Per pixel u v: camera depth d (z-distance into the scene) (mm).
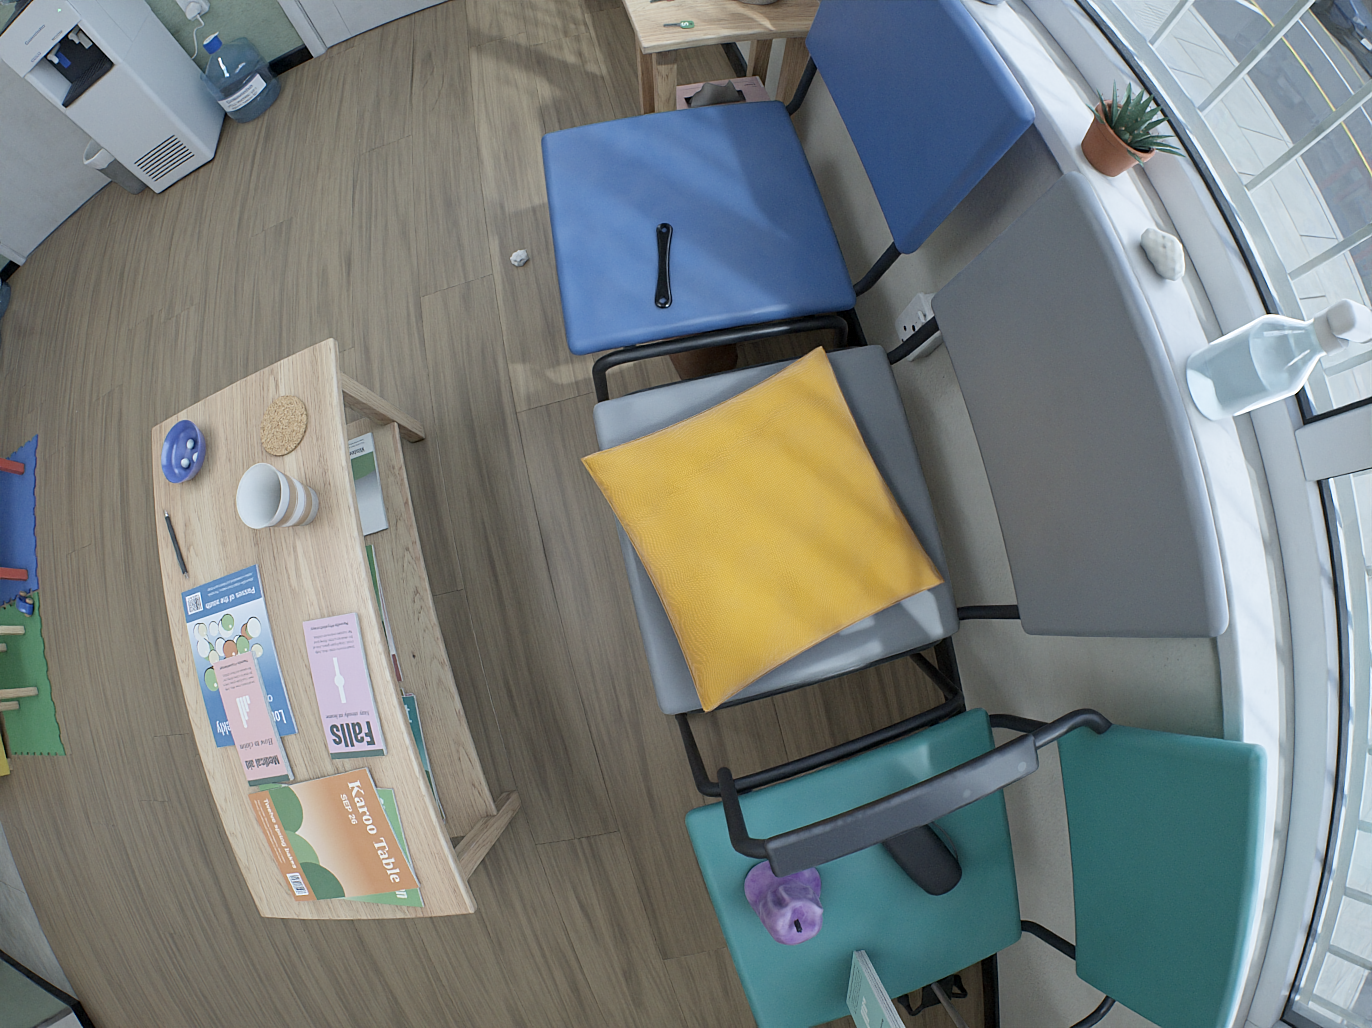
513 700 1144
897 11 488
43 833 1006
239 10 1074
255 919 1033
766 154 819
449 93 1373
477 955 1049
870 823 433
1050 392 485
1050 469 507
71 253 1338
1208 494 374
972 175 490
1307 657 325
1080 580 486
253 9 1103
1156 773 382
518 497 1204
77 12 522
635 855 1096
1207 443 376
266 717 705
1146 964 358
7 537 1161
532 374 1242
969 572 966
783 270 787
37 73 584
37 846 991
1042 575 543
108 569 1166
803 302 782
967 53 420
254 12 1117
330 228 1306
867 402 760
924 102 511
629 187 807
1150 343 359
